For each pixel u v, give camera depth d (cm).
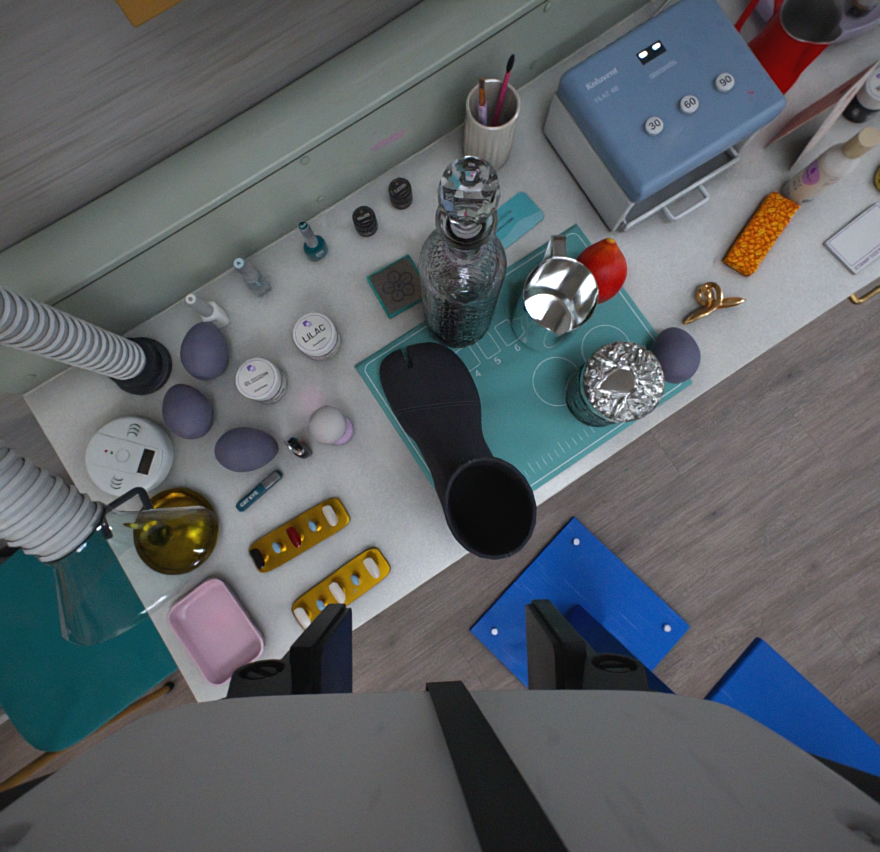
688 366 58.0
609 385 53.1
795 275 65.1
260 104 55.0
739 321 64.5
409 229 66.4
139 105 48.5
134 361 59.2
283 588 61.3
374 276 65.2
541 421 63.2
